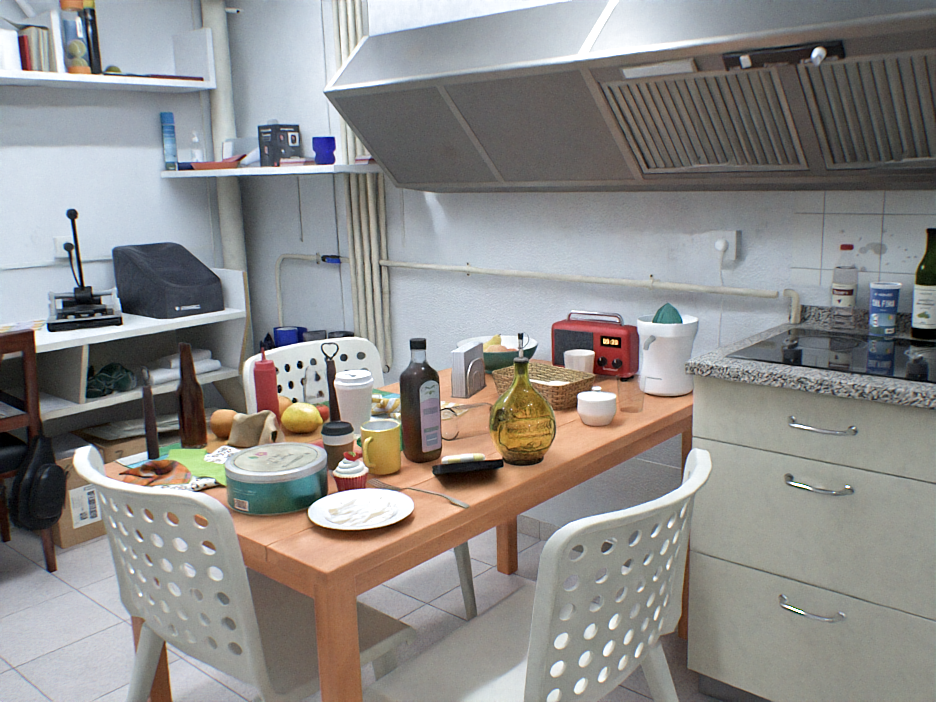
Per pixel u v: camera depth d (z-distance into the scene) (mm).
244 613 1449
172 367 3474
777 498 1950
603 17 2234
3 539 3329
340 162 3595
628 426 2058
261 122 3899
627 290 2788
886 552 1810
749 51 1909
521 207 3013
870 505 1815
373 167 3160
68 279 3537
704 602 2123
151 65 3698
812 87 1926
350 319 3724
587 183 2575
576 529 1233
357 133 2938
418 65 2600
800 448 1895
